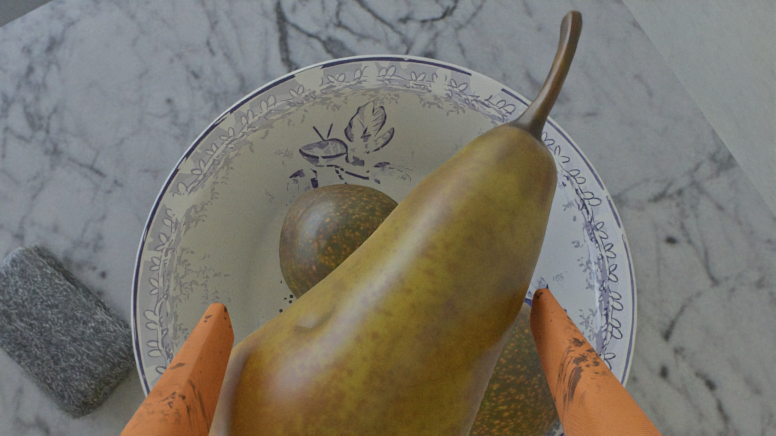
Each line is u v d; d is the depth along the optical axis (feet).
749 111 2.938
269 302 1.019
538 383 0.712
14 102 1.151
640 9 3.343
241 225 0.967
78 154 1.130
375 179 1.058
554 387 0.355
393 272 0.360
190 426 0.317
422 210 0.367
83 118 1.143
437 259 0.350
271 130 0.903
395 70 0.891
